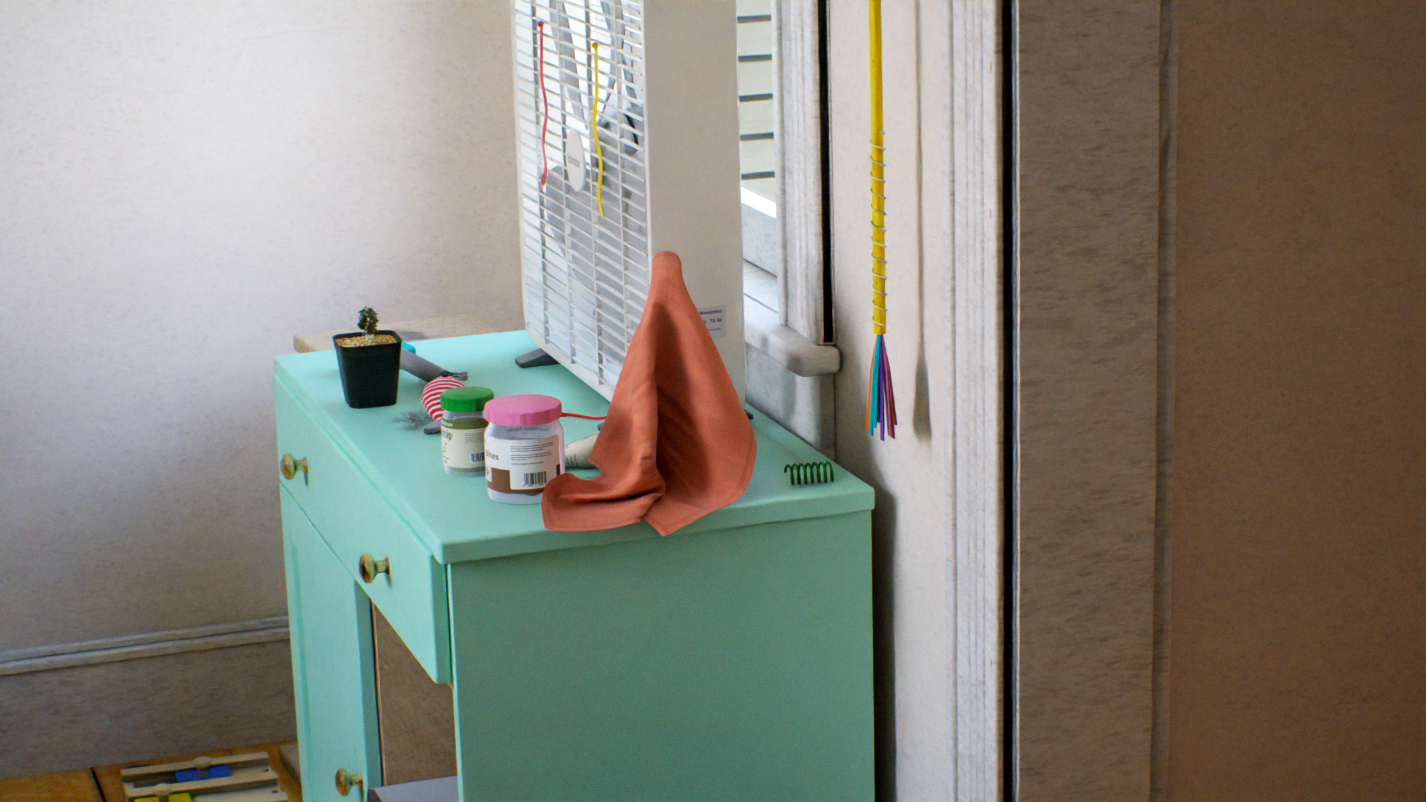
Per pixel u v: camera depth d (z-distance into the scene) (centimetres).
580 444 301.6
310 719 359.9
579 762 290.9
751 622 293.7
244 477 418.6
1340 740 288.6
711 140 303.6
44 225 400.5
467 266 422.5
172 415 412.9
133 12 397.7
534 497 291.5
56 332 404.5
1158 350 268.2
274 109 407.6
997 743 272.3
